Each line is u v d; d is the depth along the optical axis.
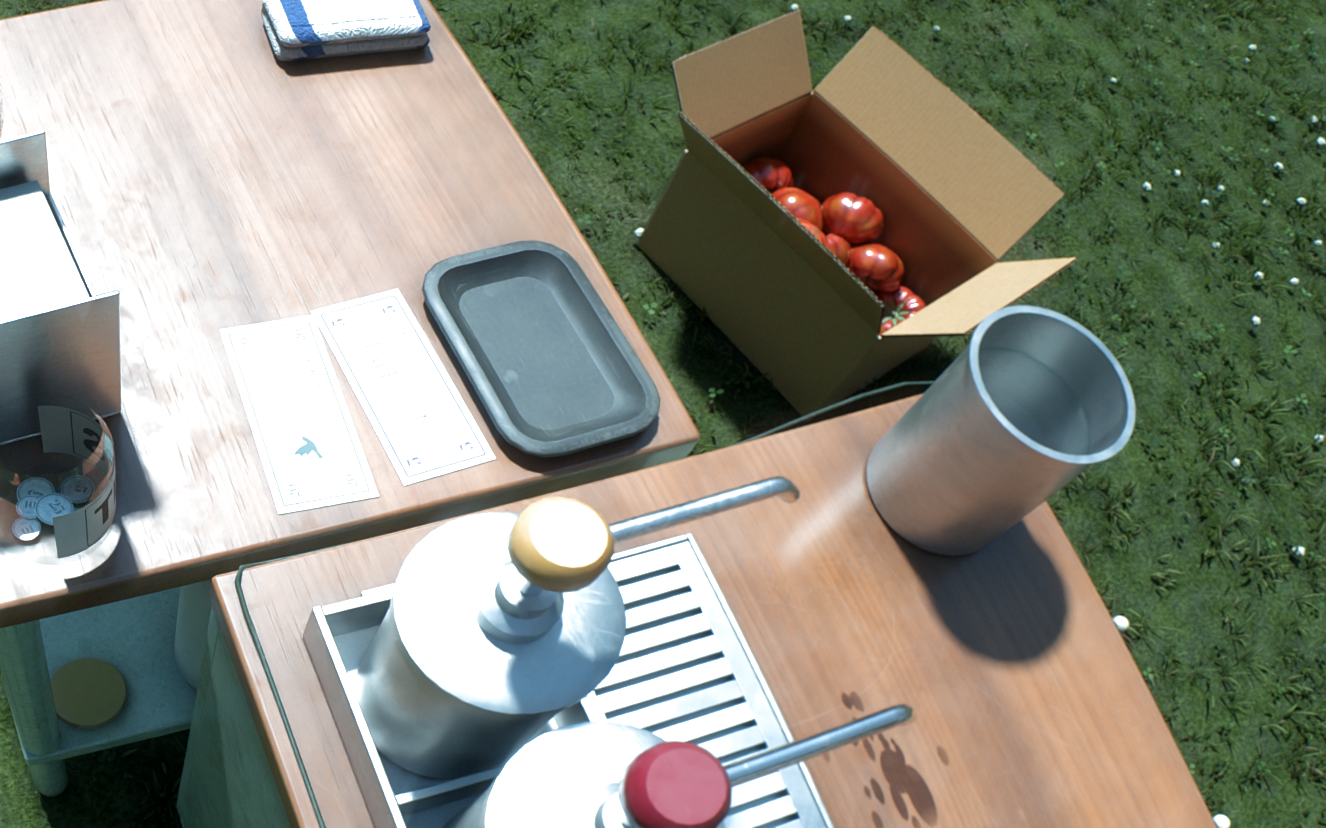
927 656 0.732
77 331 0.791
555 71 2.000
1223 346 1.682
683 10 2.073
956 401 0.686
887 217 1.662
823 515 0.785
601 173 1.895
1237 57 1.976
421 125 1.018
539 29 2.057
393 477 0.862
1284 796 1.331
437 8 2.090
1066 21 2.055
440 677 0.589
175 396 0.903
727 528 0.786
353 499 0.855
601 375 0.890
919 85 1.551
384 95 1.036
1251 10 2.065
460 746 0.650
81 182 1.004
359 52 1.054
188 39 1.079
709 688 0.723
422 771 0.707
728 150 1.695
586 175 1.894
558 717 0.722
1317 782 1.334
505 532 0.621
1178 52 2.013
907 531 0.764
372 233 0.965
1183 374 1.662
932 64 1.998
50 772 1.349
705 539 0.783
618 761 0.560
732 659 0.730
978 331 0.677
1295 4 2.084
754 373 1.706
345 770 0.726
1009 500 0.687
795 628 0.749
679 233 1.724
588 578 0.519
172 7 1.100
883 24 2.049
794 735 0.715
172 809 1.462
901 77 1.569
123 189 0.998
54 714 1.195
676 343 1.737
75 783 1.483
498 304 0.924
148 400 0.902
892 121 1.593
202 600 1.094
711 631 0.742
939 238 1.592
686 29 2.049
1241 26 2.051
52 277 0.819
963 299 1.448
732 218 1.613
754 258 1.611
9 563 0.846
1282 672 1.415
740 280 1.656
